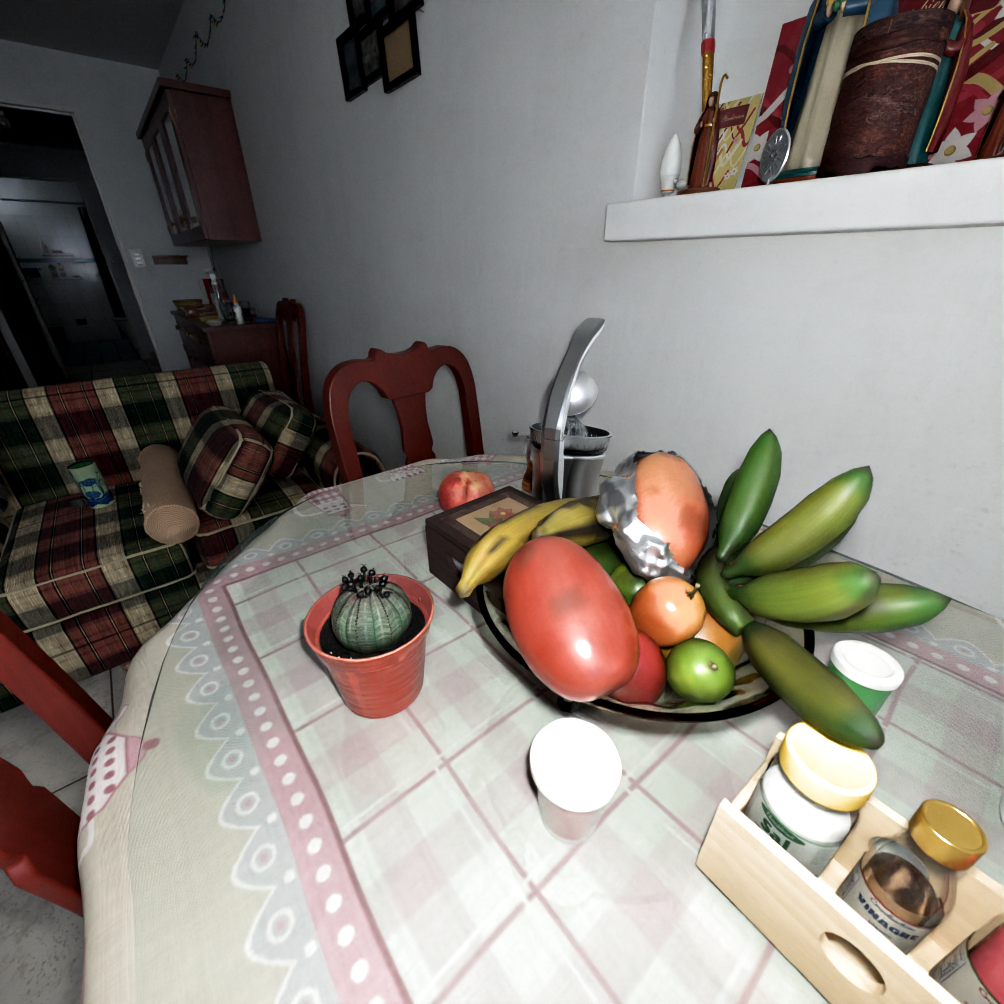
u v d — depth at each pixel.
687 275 0.763
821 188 0.543
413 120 1.186
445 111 1.086
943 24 0.471
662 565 0.367
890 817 0.281
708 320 0.759
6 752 1.208
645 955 0.291
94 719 0.524
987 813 0.365
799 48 0.624
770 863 0.269
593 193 0.851
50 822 0.386
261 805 0.373
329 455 1.600
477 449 1.191
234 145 2.233
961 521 0.588
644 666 0.327
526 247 1.019
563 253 0.945
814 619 0.277
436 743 0.420
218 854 0.342
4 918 0.901
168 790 0.383
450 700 0.462
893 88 0.497
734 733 0.428
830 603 0.259
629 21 0.714
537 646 0.291
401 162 1.281
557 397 0.618
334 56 1.380
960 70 0.525
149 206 3.272
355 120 1.397
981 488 0.564
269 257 2.436
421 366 1.014
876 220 0.515
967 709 0.449
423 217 1.279
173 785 0.387
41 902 0.923
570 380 0.618
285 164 1.905
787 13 0.714
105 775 0.392
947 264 0.529
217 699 0.464
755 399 0.739
